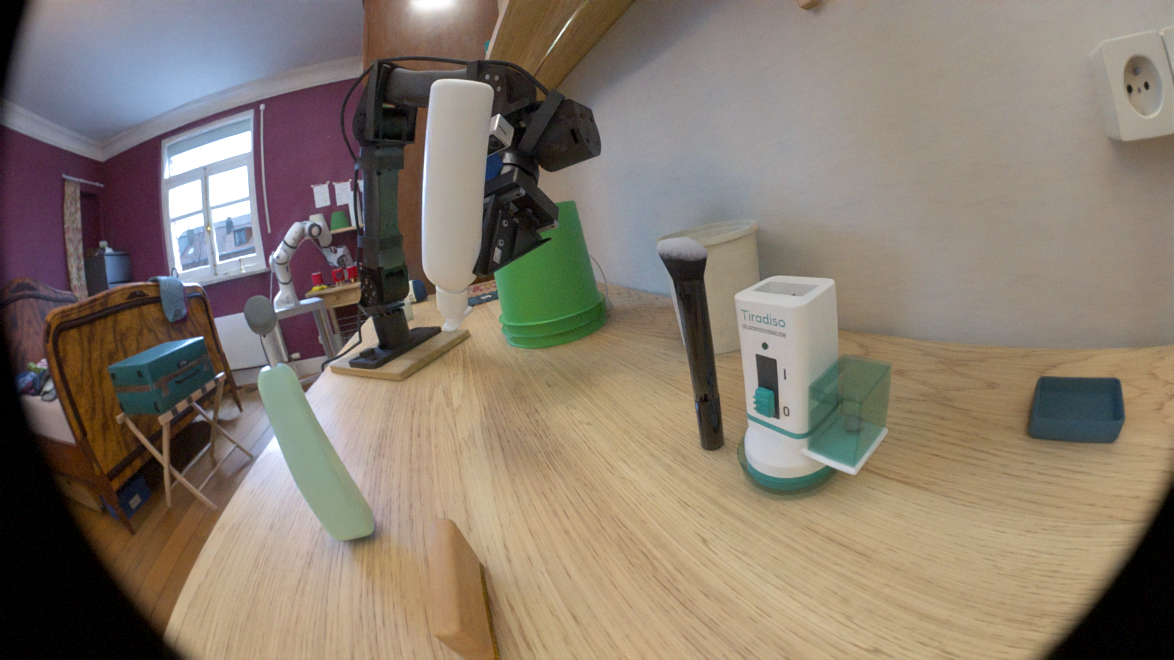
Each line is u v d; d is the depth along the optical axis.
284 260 1.731
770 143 0.401
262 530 0.099
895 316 0.285
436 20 1.274
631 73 0.627
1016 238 0.168
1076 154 0.108
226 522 0.085
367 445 0.250
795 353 0.147
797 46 0.335
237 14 1.288
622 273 0.810
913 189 0.257
